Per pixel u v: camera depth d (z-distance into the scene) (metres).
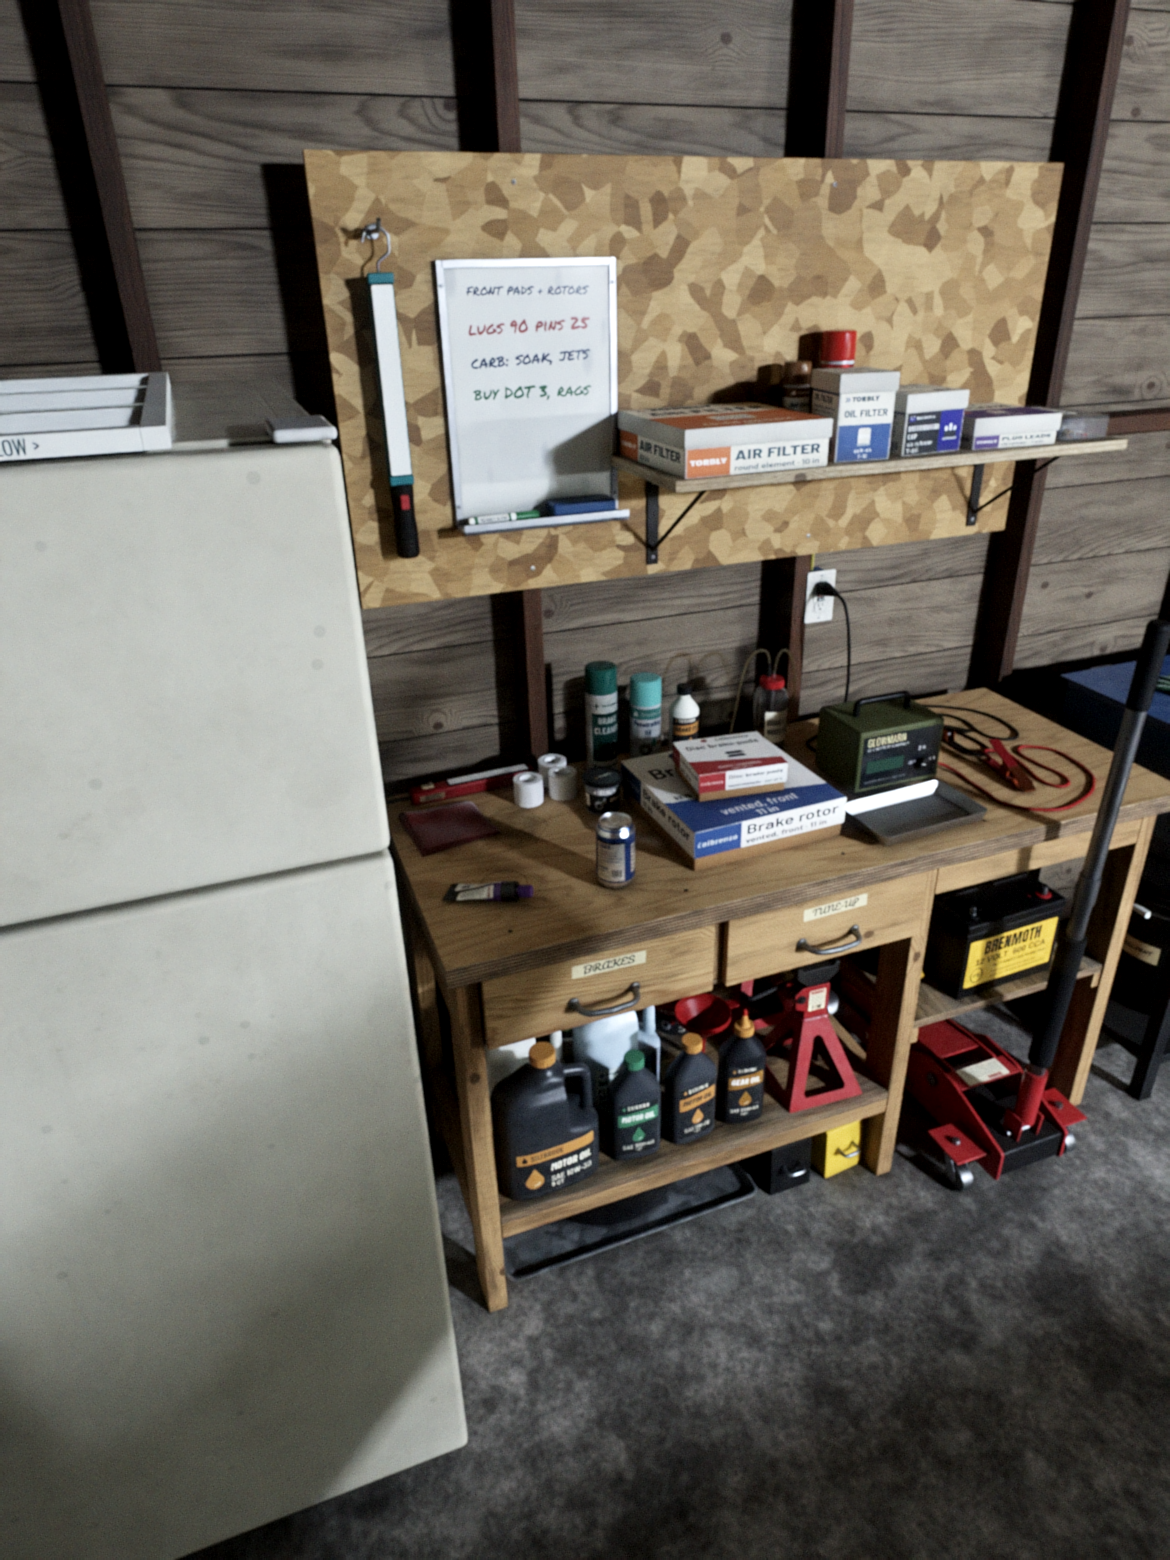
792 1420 1.760
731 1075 1.977
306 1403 1.503
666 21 1.716
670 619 2.205
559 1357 1.869
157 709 1.001
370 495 1.770
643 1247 2.075
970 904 2.097
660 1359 1.862
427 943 1.826
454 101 1.654
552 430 1.828
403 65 1.608
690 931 1.695
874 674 2.474
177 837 1.064
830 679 2.432
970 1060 2.394
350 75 1.589
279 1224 1.338
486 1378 1.836
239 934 1.138
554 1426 1.758
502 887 1.665
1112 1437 1.725
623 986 1.693
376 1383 1.541
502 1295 1.942
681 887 1.712
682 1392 1.807
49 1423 1.339
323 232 1.578
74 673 0.960
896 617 2.425
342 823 1.126
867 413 1.747
